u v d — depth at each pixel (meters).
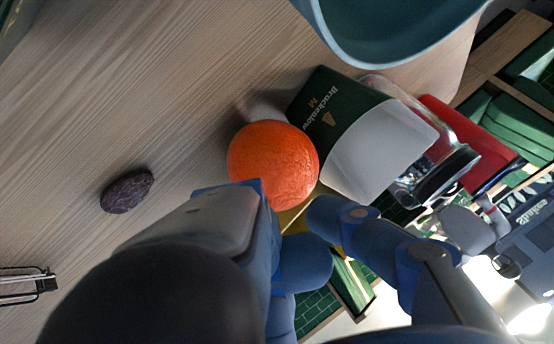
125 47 0.173
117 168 0.234
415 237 0.095
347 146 0.308
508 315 2.658
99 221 0.266
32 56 0.151
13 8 0.078
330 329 3.171
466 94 2.137
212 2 0.182
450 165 0.274
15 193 0.200
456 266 0.078
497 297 2.720
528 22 2.109
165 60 0.192
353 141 0.304
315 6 0.091
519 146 2.229
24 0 0.087
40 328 0.339
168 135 0.239
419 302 0.072
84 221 0.256
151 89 0.201
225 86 0.236
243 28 0.208
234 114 0.265
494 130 2.264
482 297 0.069
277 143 0.228
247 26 0.208
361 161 0.300
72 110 0.181
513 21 2.148
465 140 0.436
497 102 2.052
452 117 0.455
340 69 0.307
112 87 0.185
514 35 2.121
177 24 0.180
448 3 0.159
